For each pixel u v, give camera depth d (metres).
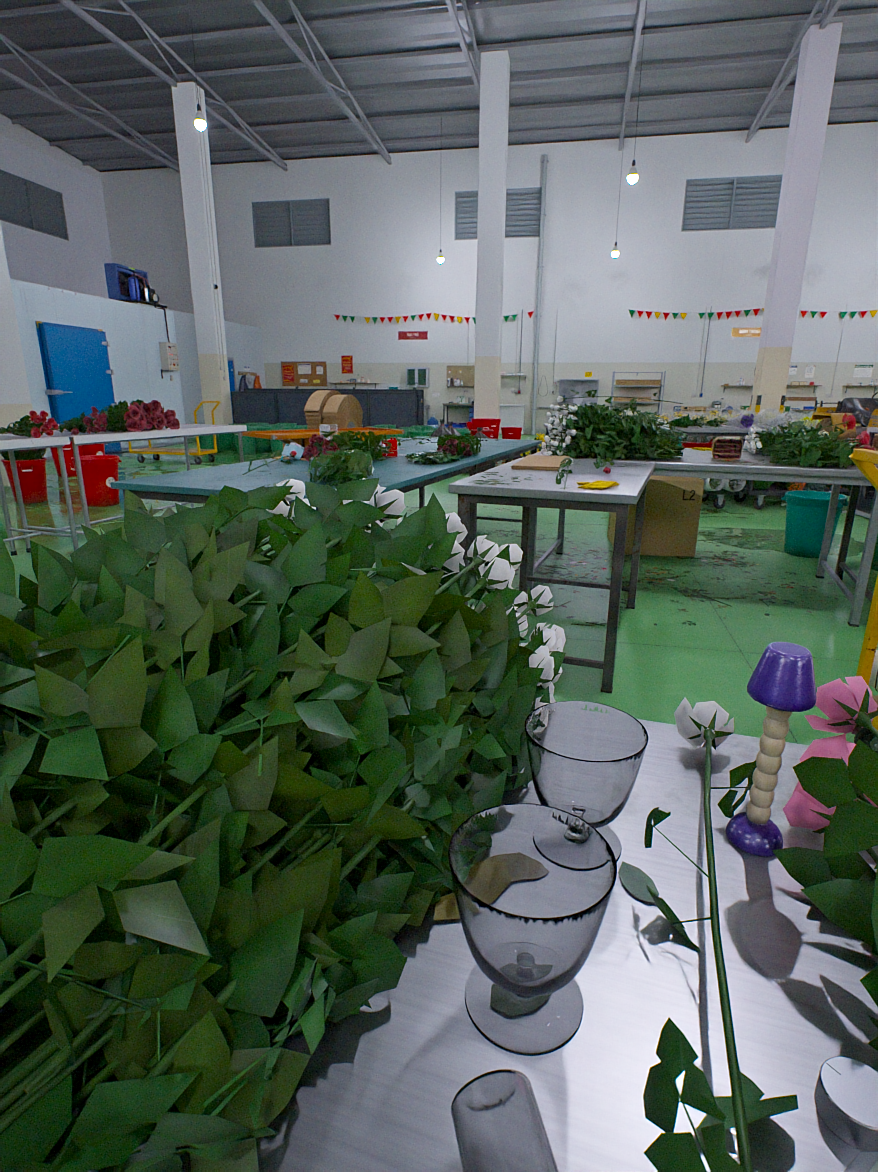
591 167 16.618
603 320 17.582
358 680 0.455
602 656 2.916
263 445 12.541
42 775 0.353
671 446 3.498
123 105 15.330
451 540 0.595
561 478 2.503
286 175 18.135
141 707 0.354
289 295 19.065
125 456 11.622
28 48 13.246
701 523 5.958
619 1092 0.328
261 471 3.029
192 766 0.365
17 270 16.584
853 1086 0.316
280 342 19.517
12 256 16.415
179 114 13.291
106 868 0.295
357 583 0.451
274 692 0.415
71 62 13.685
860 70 13.240
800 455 3.246
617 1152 0.302
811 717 0.495
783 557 4.728
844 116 15.033
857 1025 0.364
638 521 3.425
